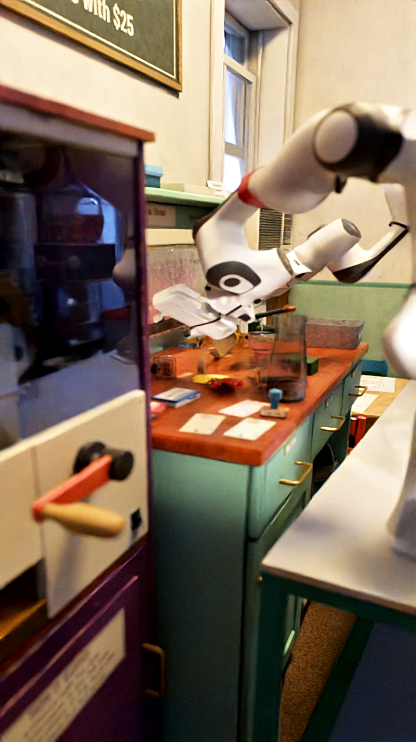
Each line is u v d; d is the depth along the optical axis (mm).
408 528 763
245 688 1085
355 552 755
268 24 2465
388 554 751
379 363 2896
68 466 701
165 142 1694
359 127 676
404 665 1207
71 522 565
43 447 651
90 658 810
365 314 2910
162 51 1592
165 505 1018
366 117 675
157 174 1276
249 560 990
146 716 1034
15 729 674
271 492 1008
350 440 3128
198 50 1794
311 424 1240
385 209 2723
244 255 1042
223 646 1064
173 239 1828
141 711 1000
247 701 1094
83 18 1277
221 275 1038
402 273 2779
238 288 1075
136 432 844
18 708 675
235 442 930
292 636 1411
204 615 1060
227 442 930
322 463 1854
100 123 643
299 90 2715
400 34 2486
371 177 714
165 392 1162
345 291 2915
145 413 863
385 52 2529
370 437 1183
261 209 2225
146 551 933
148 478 901
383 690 1140
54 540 697
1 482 598
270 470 980
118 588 865
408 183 697
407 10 2449
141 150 745
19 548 641
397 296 2821
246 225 2214
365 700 1115
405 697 1123
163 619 1106
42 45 1186
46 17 1163
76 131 623
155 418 1047
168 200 1411
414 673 1185
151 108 1598
